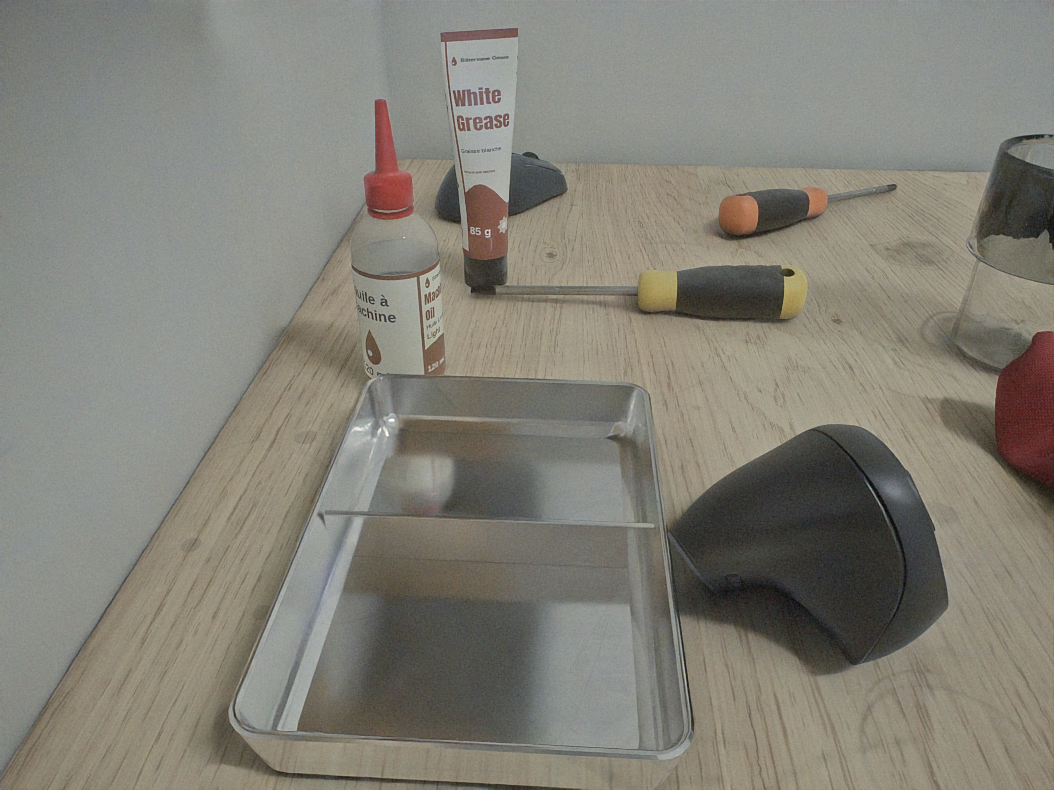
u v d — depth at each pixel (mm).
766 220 606
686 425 410
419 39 738
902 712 271
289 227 504
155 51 335
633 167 761
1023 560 331
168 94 347
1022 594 316
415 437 393
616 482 365
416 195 693
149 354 338
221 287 407
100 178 299
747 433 404
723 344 480
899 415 418
